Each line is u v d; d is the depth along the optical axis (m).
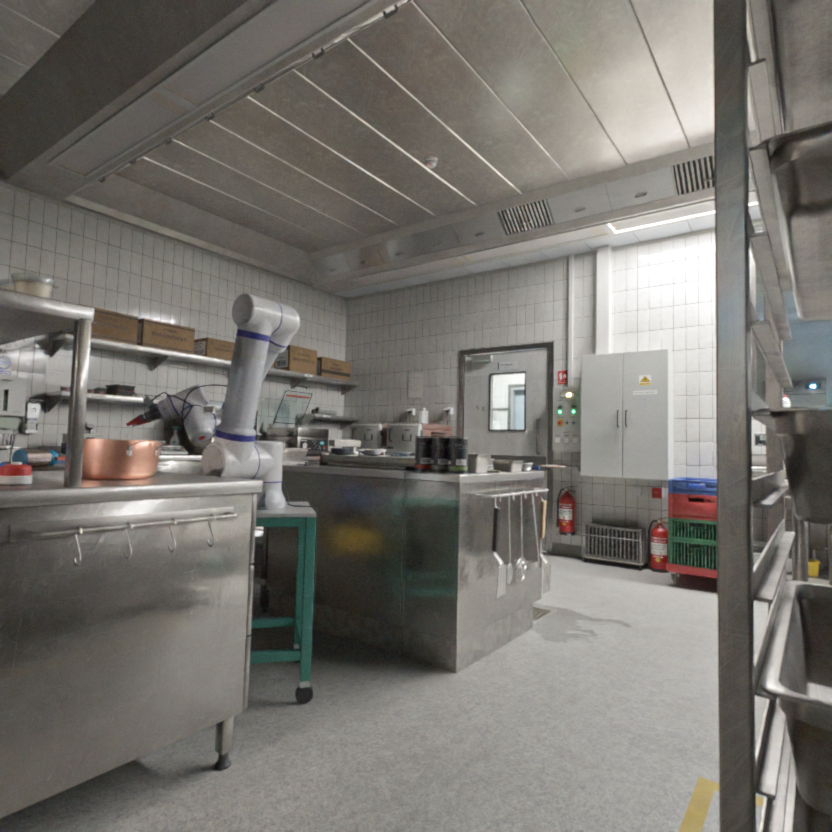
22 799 1.270
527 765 1.780
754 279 4.694
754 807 0.446
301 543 2.591
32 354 4.458
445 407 6.390
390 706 2.160
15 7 2.908
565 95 3.506
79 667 1.372
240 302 2.144
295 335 6.712
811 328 6.960
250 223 5.675
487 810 1.552
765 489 0.588
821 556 4.233
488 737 1.947
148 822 1.467
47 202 4.562
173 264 5.451
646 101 3.543
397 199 5.035
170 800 1.559
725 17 0.491
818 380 6.366
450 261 5.857
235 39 2.721
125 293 5.066
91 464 1.620
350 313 7.403
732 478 0.465
